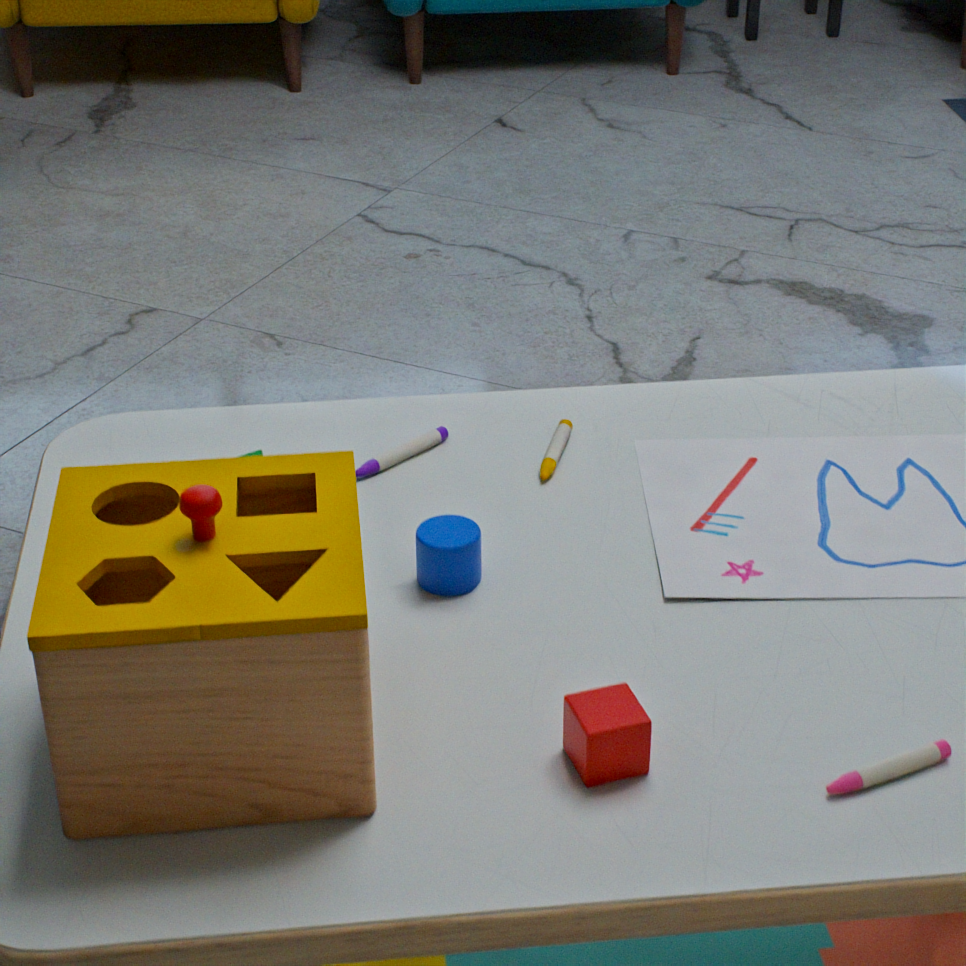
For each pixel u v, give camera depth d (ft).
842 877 2.904
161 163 10.517
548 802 3.067
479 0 11.395
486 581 3.666
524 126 11.065
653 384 4.436
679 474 4.043
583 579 3.671
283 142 10.829
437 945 2.854
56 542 2.997
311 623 2.807
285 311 8.705
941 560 3.725
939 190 10.063
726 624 3.528
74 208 9.898
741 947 4.973
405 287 8.948
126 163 10.519
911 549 3.763
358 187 10.165
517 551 3.765
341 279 9.038
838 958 4.936
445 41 12.655
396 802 3.069
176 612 2.814
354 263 9.215
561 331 8.491
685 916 2.882
